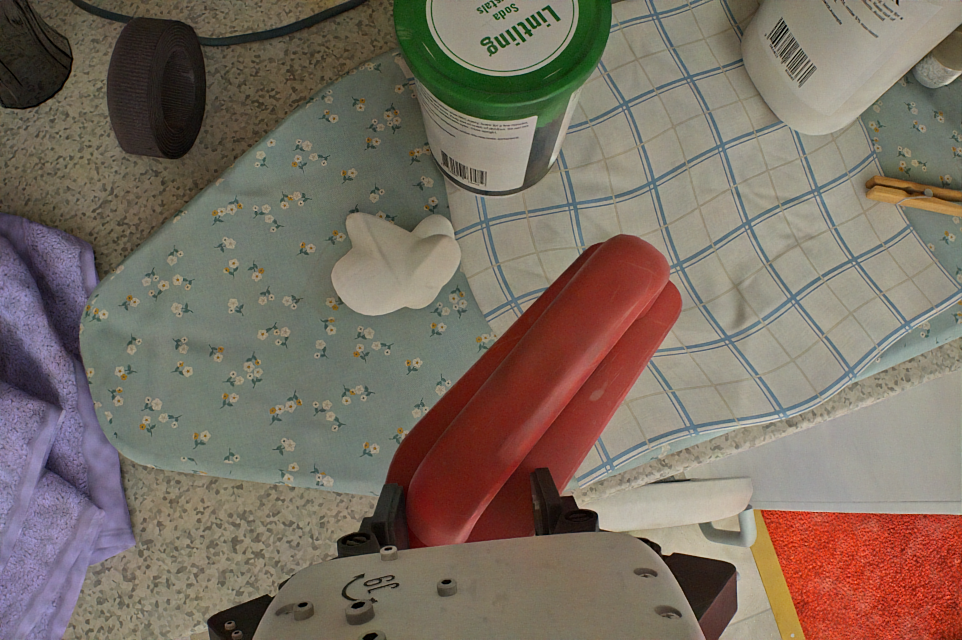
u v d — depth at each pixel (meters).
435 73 0.303
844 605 1.281
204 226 0.405
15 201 0.457
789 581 1.287
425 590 0.157
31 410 0.388
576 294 0.242
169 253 0.400
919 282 0.416
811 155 0.432
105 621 0.401
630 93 0.434
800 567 1.294
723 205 0.422
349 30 0.497
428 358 0.393
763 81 0.424
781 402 0.395
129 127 0.403
